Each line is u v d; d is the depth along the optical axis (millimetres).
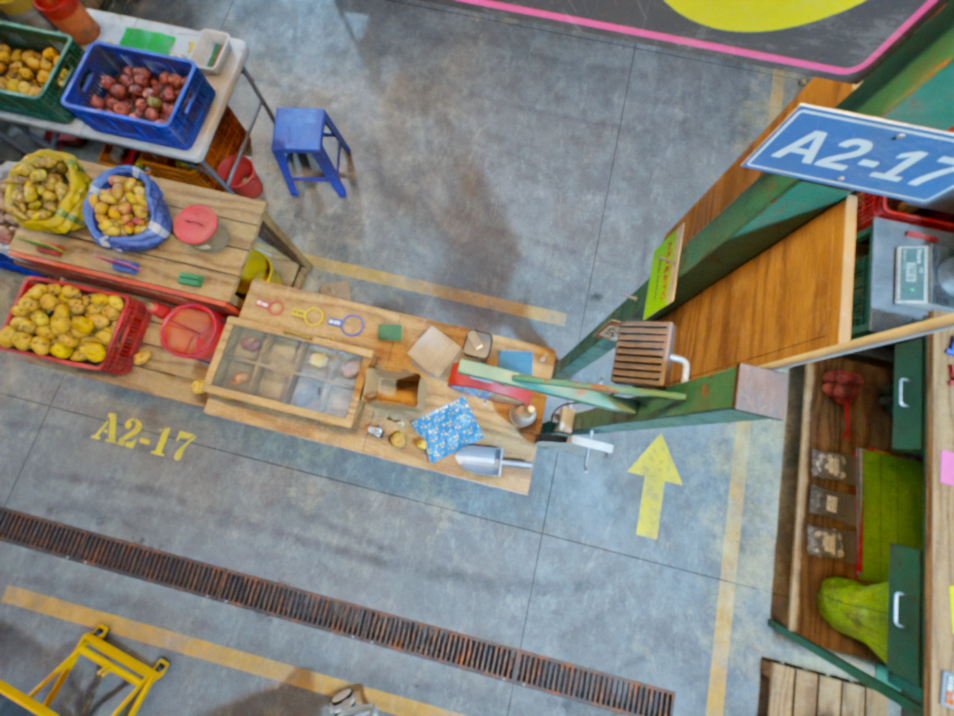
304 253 2774
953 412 1693
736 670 2252
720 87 3044
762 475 2466
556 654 2270
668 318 1234
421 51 3118
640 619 2305
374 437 1716
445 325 1817
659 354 805
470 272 2743
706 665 2257
